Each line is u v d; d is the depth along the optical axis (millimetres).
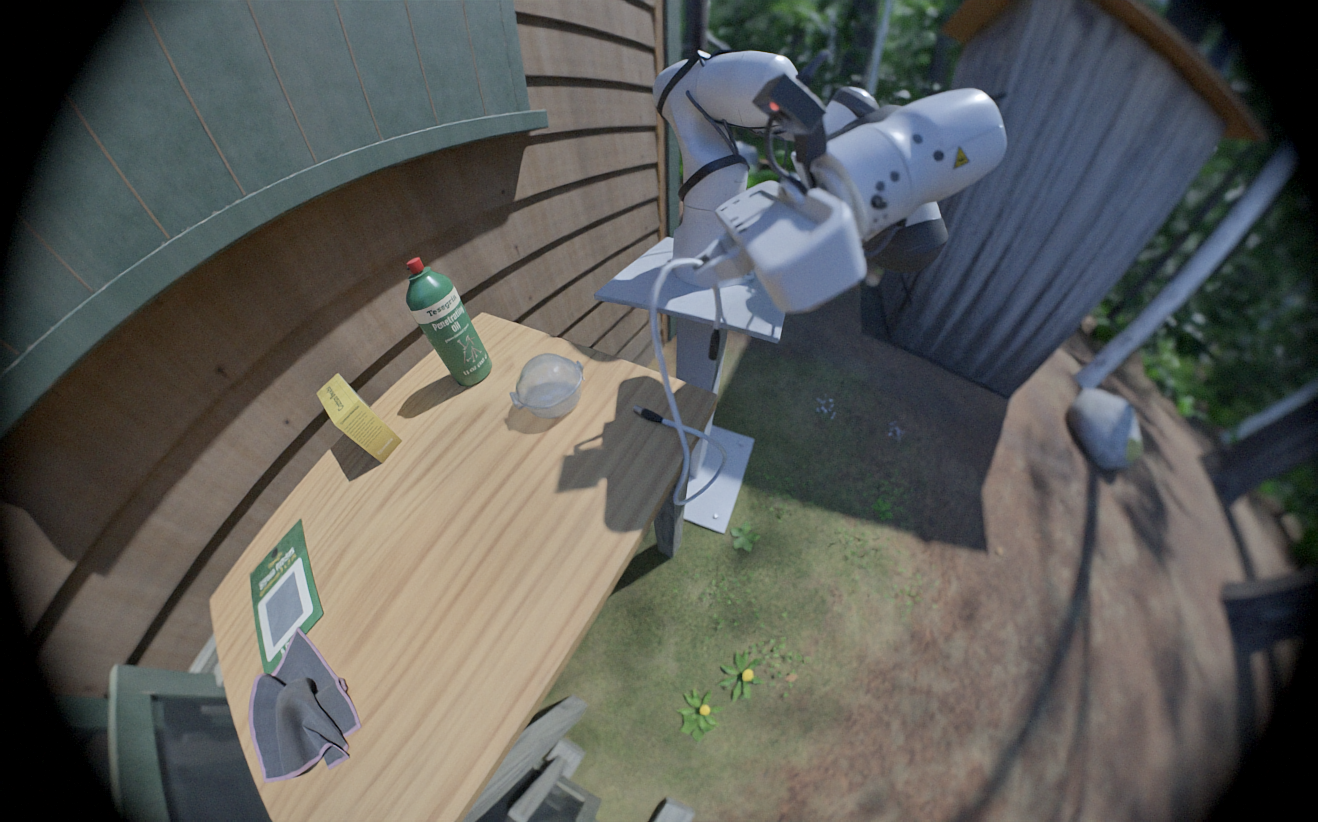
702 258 251
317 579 200
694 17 972
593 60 481
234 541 203
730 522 1054
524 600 226
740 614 843
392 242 360
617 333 1204
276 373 253
